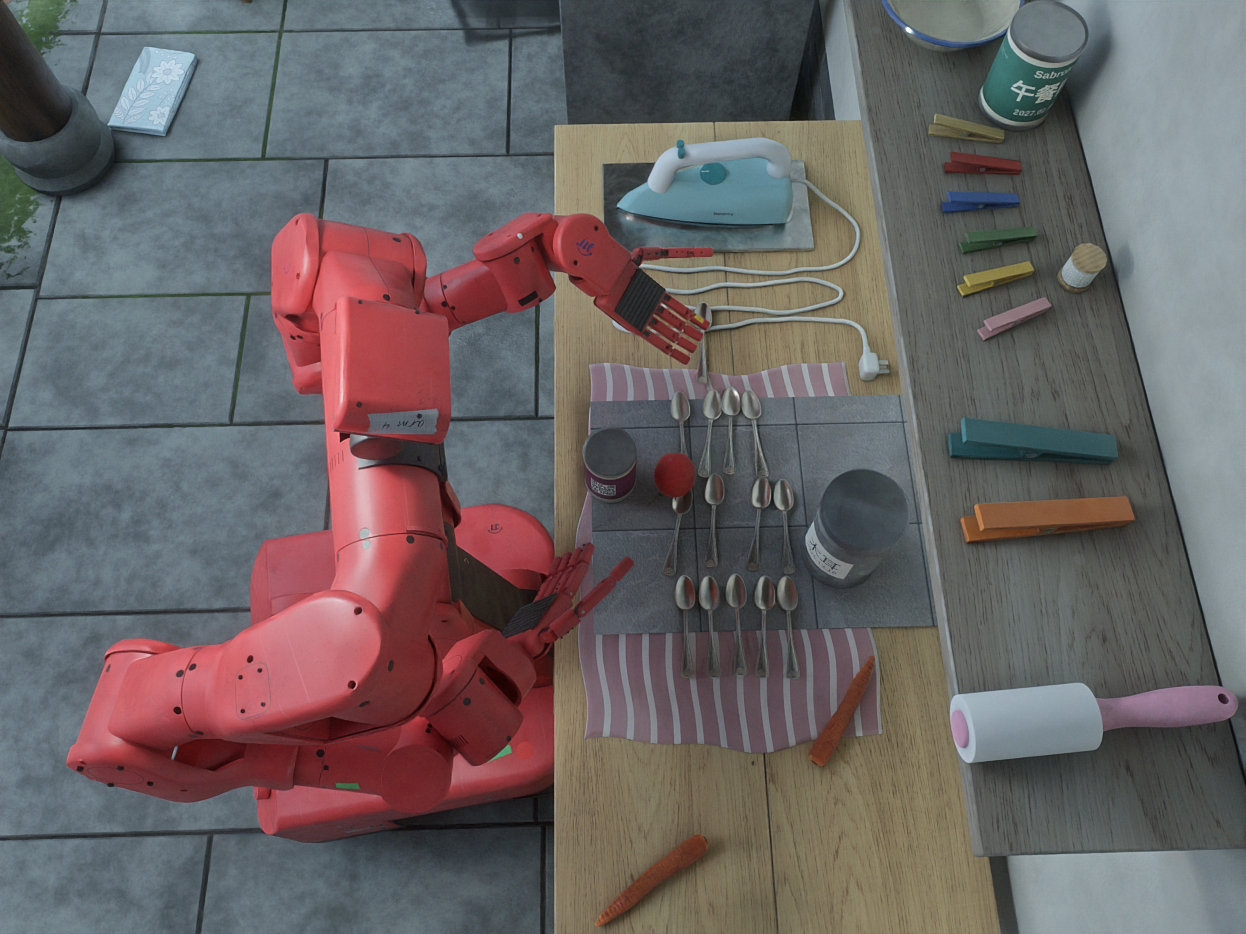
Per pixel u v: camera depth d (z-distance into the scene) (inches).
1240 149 31.64
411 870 78.82
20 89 93.10
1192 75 34.11
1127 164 38.46
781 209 63.99
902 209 40.59
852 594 56.06
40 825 79.92
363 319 34.59
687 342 59.03
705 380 61.09
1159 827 31.40
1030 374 37.67
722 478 58.74
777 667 54.51
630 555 56.85
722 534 57.39
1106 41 39.83
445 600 48.86
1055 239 40.07
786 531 57.24
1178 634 33.81
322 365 40.27
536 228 51.70
